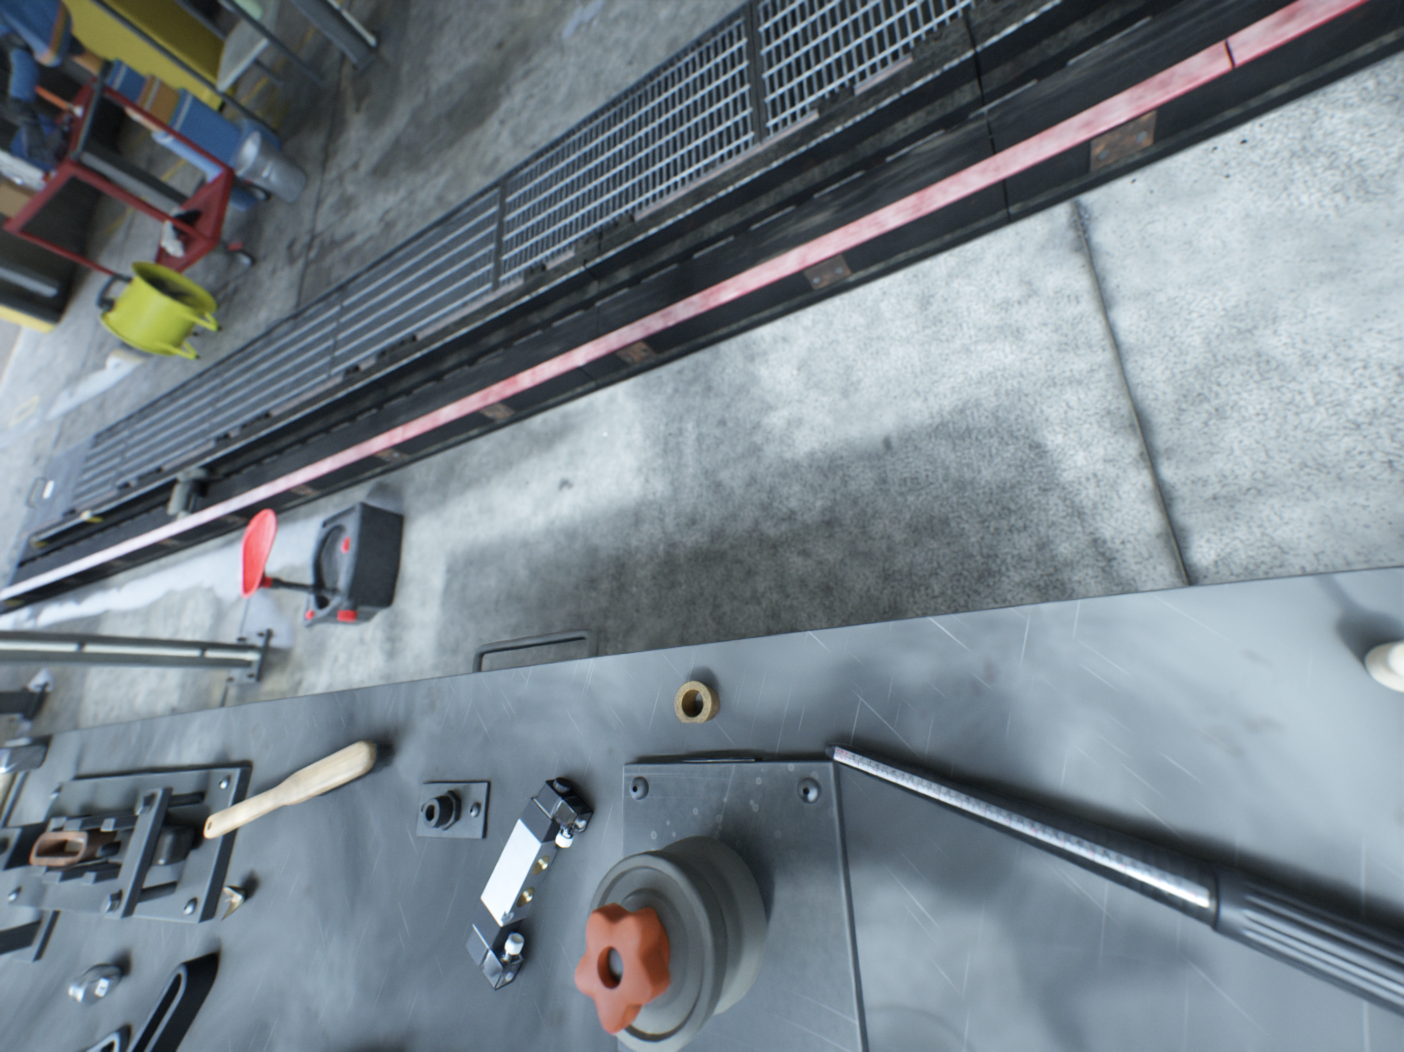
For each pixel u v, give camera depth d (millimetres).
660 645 1572
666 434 1758
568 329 2084
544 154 2523
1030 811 314
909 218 1373
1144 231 1234
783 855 380
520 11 2951
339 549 2257
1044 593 1149
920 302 1446
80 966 801
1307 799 284
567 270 2057
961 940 333
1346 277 1060
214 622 2923
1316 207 1108
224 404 3637
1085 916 310
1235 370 1095
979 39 1439
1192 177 1218
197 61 5010
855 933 357
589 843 470
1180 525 1073
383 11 3904
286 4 5019
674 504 1673
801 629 1381
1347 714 284
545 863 479
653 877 334
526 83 2752
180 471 3391
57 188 3476
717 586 1529
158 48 4028
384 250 3076
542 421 2072
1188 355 1136
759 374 1639
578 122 2449
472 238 2661
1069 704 334
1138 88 1188
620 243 1946
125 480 4093
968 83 1505
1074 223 1309
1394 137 1087
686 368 1787
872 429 1422
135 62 4920
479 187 2738
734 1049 367
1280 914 262
